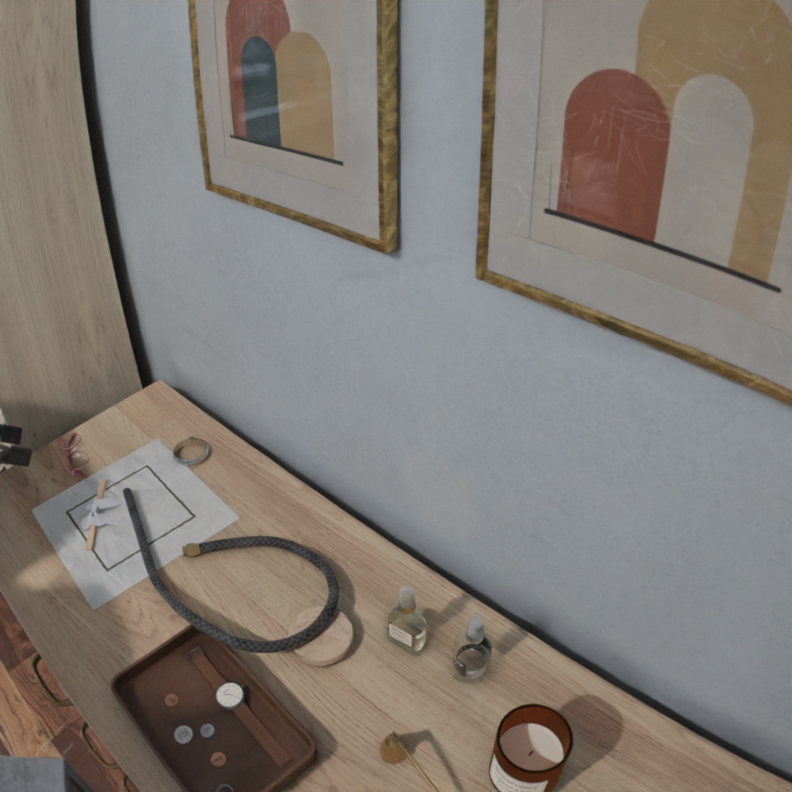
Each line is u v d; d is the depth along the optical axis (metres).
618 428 0.656
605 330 0.616
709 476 0.605
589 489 0.720
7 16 0.827
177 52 0.857
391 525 1.029
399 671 0.816
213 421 1.217
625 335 0.579
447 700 0.782
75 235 1.152
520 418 0.743
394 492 0.981
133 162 1.080
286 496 1.065
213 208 0.969
